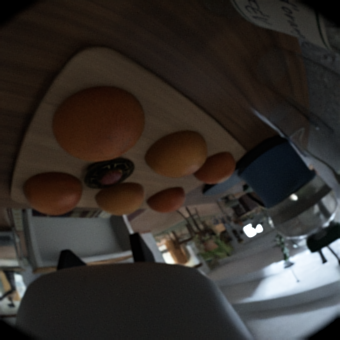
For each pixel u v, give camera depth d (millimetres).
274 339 837
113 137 105
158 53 104
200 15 77
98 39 77
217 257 9926
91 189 205
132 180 225
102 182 180
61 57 77
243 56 126
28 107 97
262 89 179
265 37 105
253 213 9012
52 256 1337
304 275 2357
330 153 383
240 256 8519
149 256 64
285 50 123
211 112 190
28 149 113
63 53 75
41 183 138
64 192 151
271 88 182
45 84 90
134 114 109
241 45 112
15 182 134
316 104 250
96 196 220
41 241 1373
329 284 1184
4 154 118
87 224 1981
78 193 170
